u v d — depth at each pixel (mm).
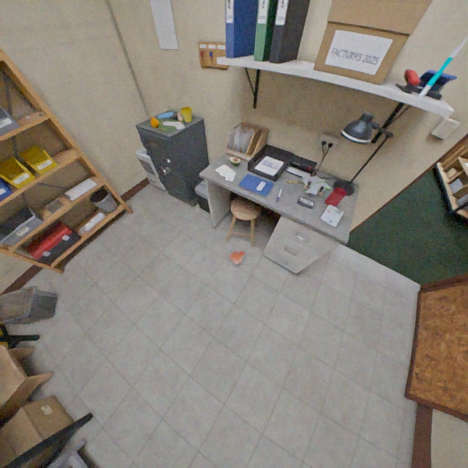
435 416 763
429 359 922
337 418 887
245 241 1619
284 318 1232
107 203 1525
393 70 552
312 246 972
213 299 1307
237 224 1736
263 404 942
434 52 452
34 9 681
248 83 911
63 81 946
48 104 944
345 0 371
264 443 831
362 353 1089
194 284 1373
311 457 784
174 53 982
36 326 1133
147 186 2070
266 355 1096
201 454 798
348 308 1269
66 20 789
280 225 997
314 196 935
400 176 824
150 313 1237
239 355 1095
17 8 644
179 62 1017
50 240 1232
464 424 644
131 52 1127
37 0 675
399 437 800
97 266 1444
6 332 1075
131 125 1528
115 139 1469
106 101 1240
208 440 838
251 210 1264
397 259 1521
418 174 763
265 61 624
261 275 1425
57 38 803
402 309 1253
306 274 1433
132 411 900
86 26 876
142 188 2042
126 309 1246
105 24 946
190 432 857
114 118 1365
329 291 1349
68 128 1117
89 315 1208
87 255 1504
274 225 1736
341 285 1377
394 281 1393
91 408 888
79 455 744
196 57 938
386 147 770
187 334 1163
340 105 755
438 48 441
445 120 544
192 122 1245
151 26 903
